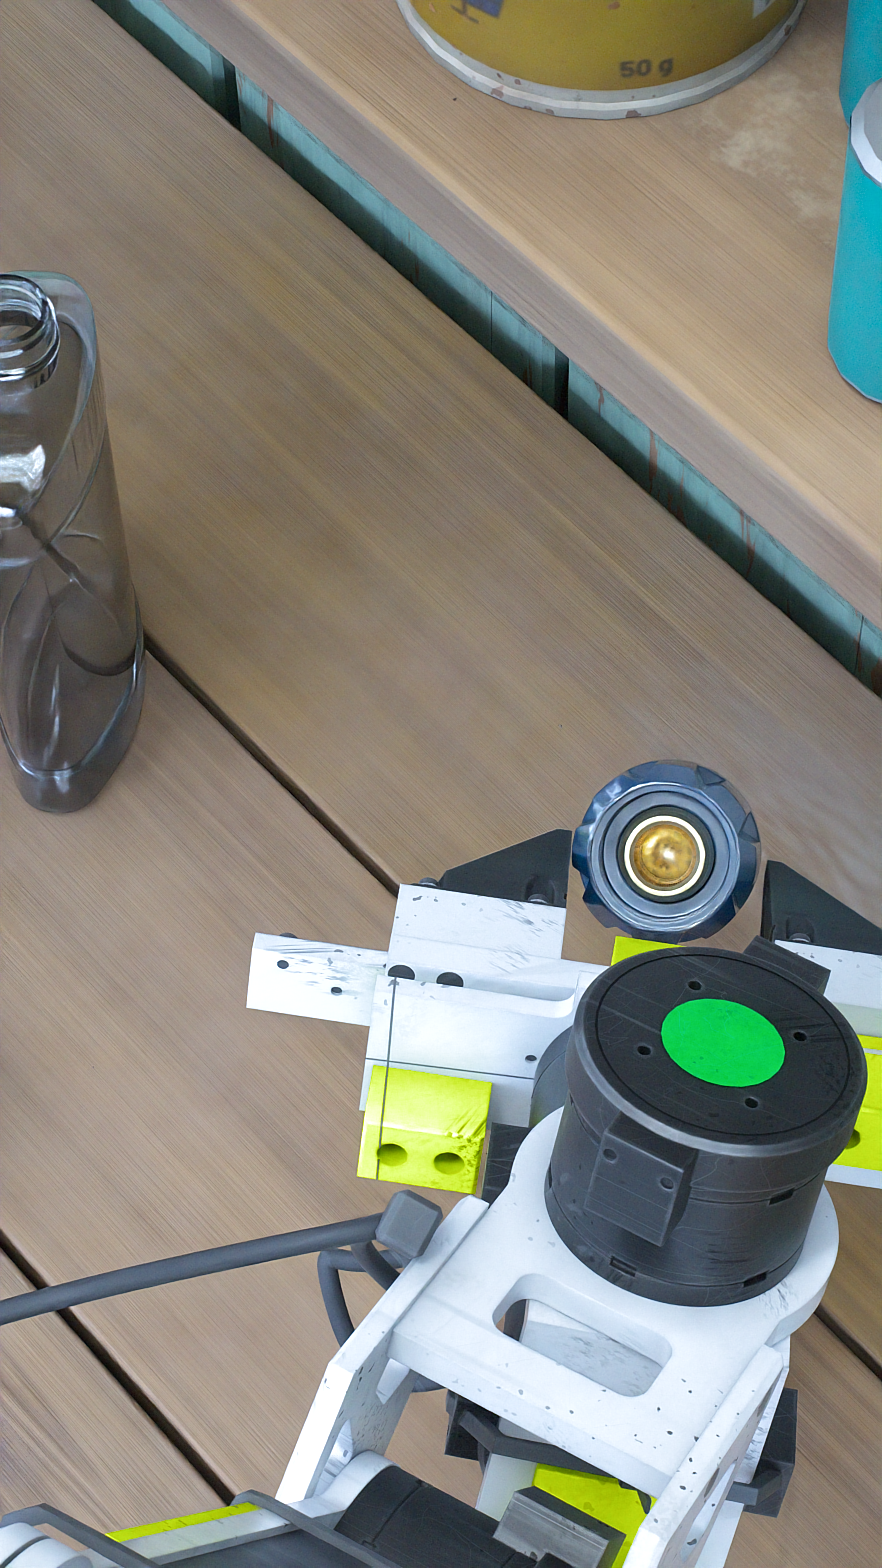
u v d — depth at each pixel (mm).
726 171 676
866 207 608
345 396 1208
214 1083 1072
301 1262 1041
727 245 667
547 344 1213
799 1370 1021
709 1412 744
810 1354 1023
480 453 1194
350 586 1166
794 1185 751
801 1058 757
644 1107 738
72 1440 1013
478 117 684
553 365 1222
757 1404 747
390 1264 859
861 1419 1012
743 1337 761
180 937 1099
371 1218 759
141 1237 1046
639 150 679
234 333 1223
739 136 681
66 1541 998
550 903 929
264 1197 1052
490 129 683
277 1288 1037
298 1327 1030
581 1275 767
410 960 891
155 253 1242
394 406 1205
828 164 677
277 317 1226
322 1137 1062
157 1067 1075
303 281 1234
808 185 674
